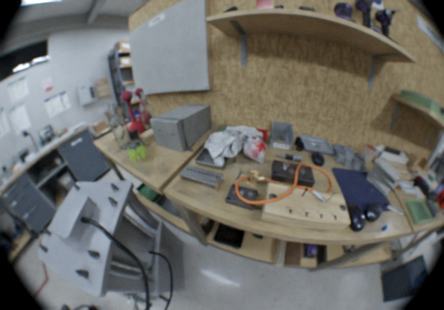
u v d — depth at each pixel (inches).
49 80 21.64
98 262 5.12
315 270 17.99
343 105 17.66
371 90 12.80
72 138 36.10
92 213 9.79
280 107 24.09
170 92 33.20
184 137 20.38
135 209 16.08
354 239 5.84
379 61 8.87
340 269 16.08
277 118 25.56
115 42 55.69
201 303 15.92
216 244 28.53
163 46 23.85
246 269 25.17
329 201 9.10
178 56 24.18
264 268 24.71
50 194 24.37
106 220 9.81
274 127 26.12
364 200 8.91
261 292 18.18
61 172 35.33
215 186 13.49
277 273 22.52
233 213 11.26
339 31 8.50
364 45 8.07
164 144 22.13
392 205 6.00
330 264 14.32
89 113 56.16
